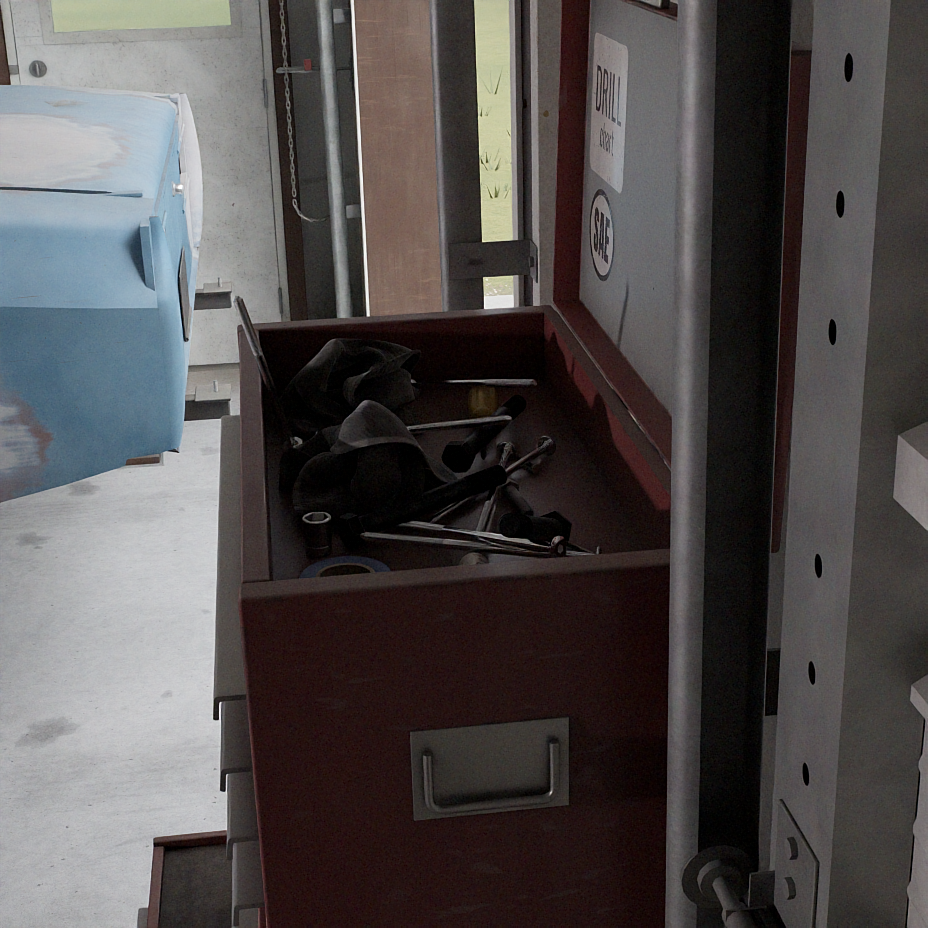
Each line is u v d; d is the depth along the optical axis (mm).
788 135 855
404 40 4848
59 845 3069
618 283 1328
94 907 2884
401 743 961
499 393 1456
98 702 3588
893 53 646
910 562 736
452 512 1185
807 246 758
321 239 6009
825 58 715
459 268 1903
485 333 1465
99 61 5473
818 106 729
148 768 3321
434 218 5064
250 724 943
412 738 960
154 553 4354
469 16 1801
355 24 4810
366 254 5077
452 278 1906
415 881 1000
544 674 958
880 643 750
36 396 2841
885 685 759
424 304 5165
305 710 944
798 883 841
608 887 1022
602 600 944
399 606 927
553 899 1020
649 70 1197
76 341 2826
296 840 976
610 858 1014
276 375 1452
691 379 813
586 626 949
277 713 942
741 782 943
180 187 3632
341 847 983
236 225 5747
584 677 962
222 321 5871
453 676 949
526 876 1010
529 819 995
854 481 720
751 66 785
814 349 759
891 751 774
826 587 768
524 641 947
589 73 1406
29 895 2923
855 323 703
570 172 1442
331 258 6043
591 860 1013
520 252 1906
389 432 1166
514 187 1957
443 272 1911
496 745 970
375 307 5146
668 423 1162
